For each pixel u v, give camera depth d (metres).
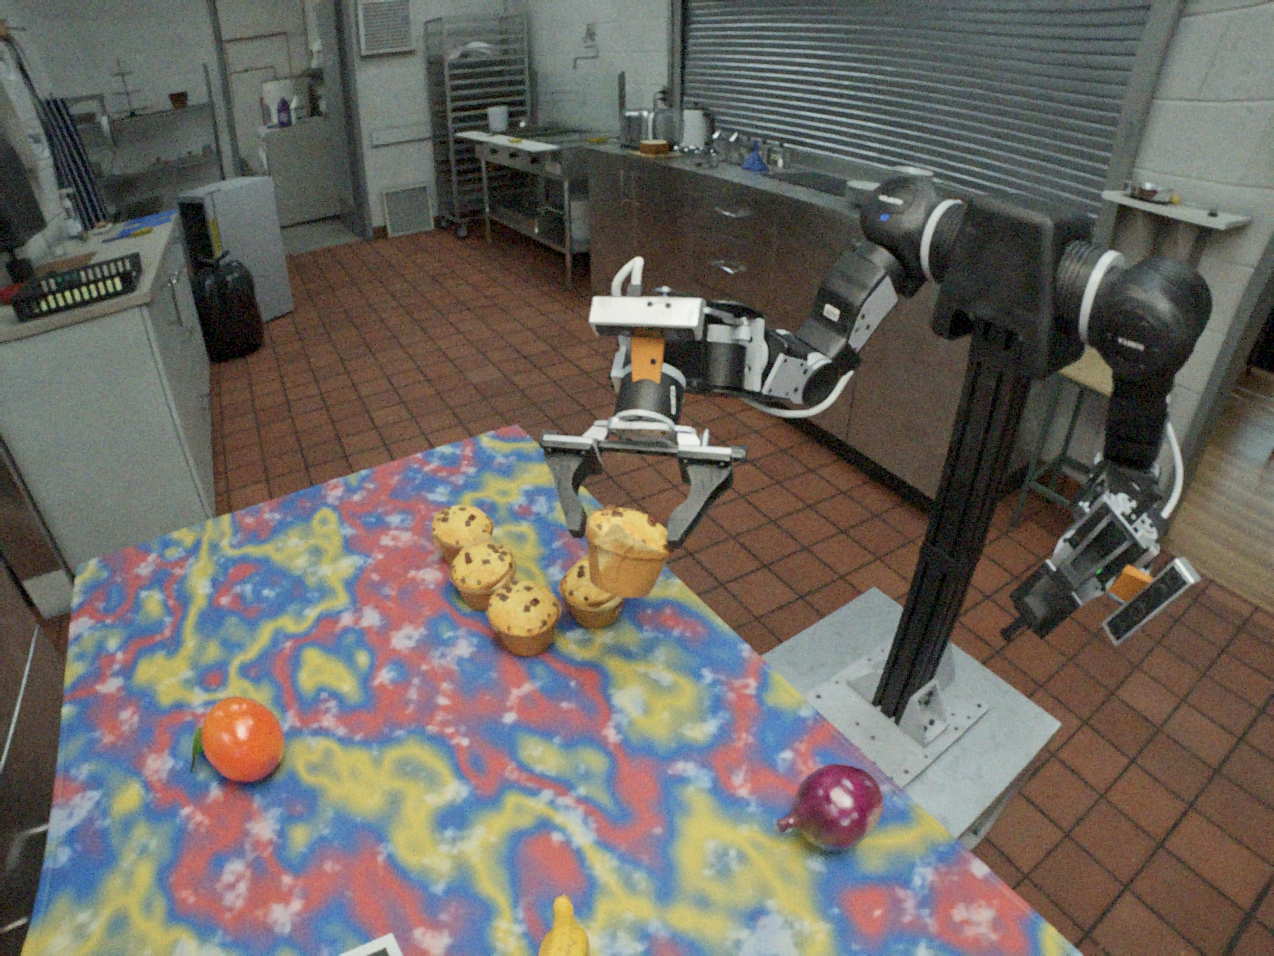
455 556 0.828
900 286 0.763
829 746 0.626
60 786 0.549
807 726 0.647
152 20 3.904
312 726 0.644
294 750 0.617
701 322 0.570
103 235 2.462
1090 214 1.876
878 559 2.090
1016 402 0.721
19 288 1.660
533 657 0.731
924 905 0.478
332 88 5.351
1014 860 1.223
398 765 0.612
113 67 3.917
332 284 4.541
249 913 0.470
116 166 4.219
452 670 0.714
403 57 4.933
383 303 4.132
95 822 0.522
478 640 0.751
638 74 3.875
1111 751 1.418
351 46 4.678
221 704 0.565
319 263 5.041
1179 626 1.744
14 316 1.553
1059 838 1.249
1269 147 1.438
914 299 1.991
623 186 3.239
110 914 0.456
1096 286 0.558
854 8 2.401
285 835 0.537
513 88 4.960
